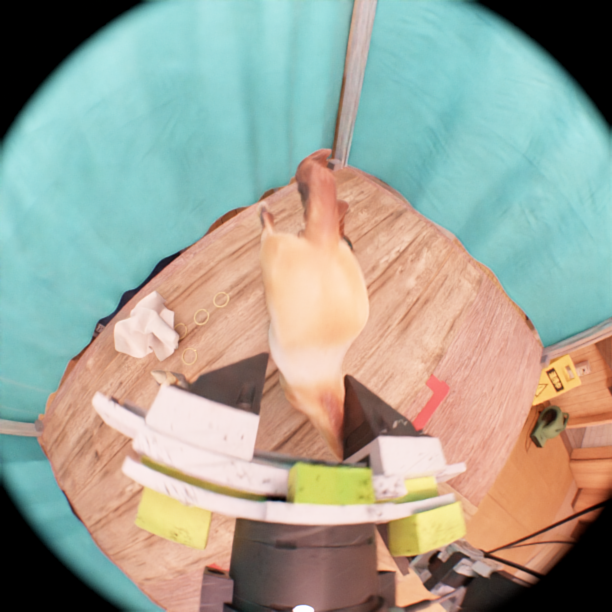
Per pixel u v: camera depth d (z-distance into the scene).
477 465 0.295
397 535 0.056
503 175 0.283
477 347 0.393
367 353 0.379
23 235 0.106
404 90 0.296
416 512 0.059
